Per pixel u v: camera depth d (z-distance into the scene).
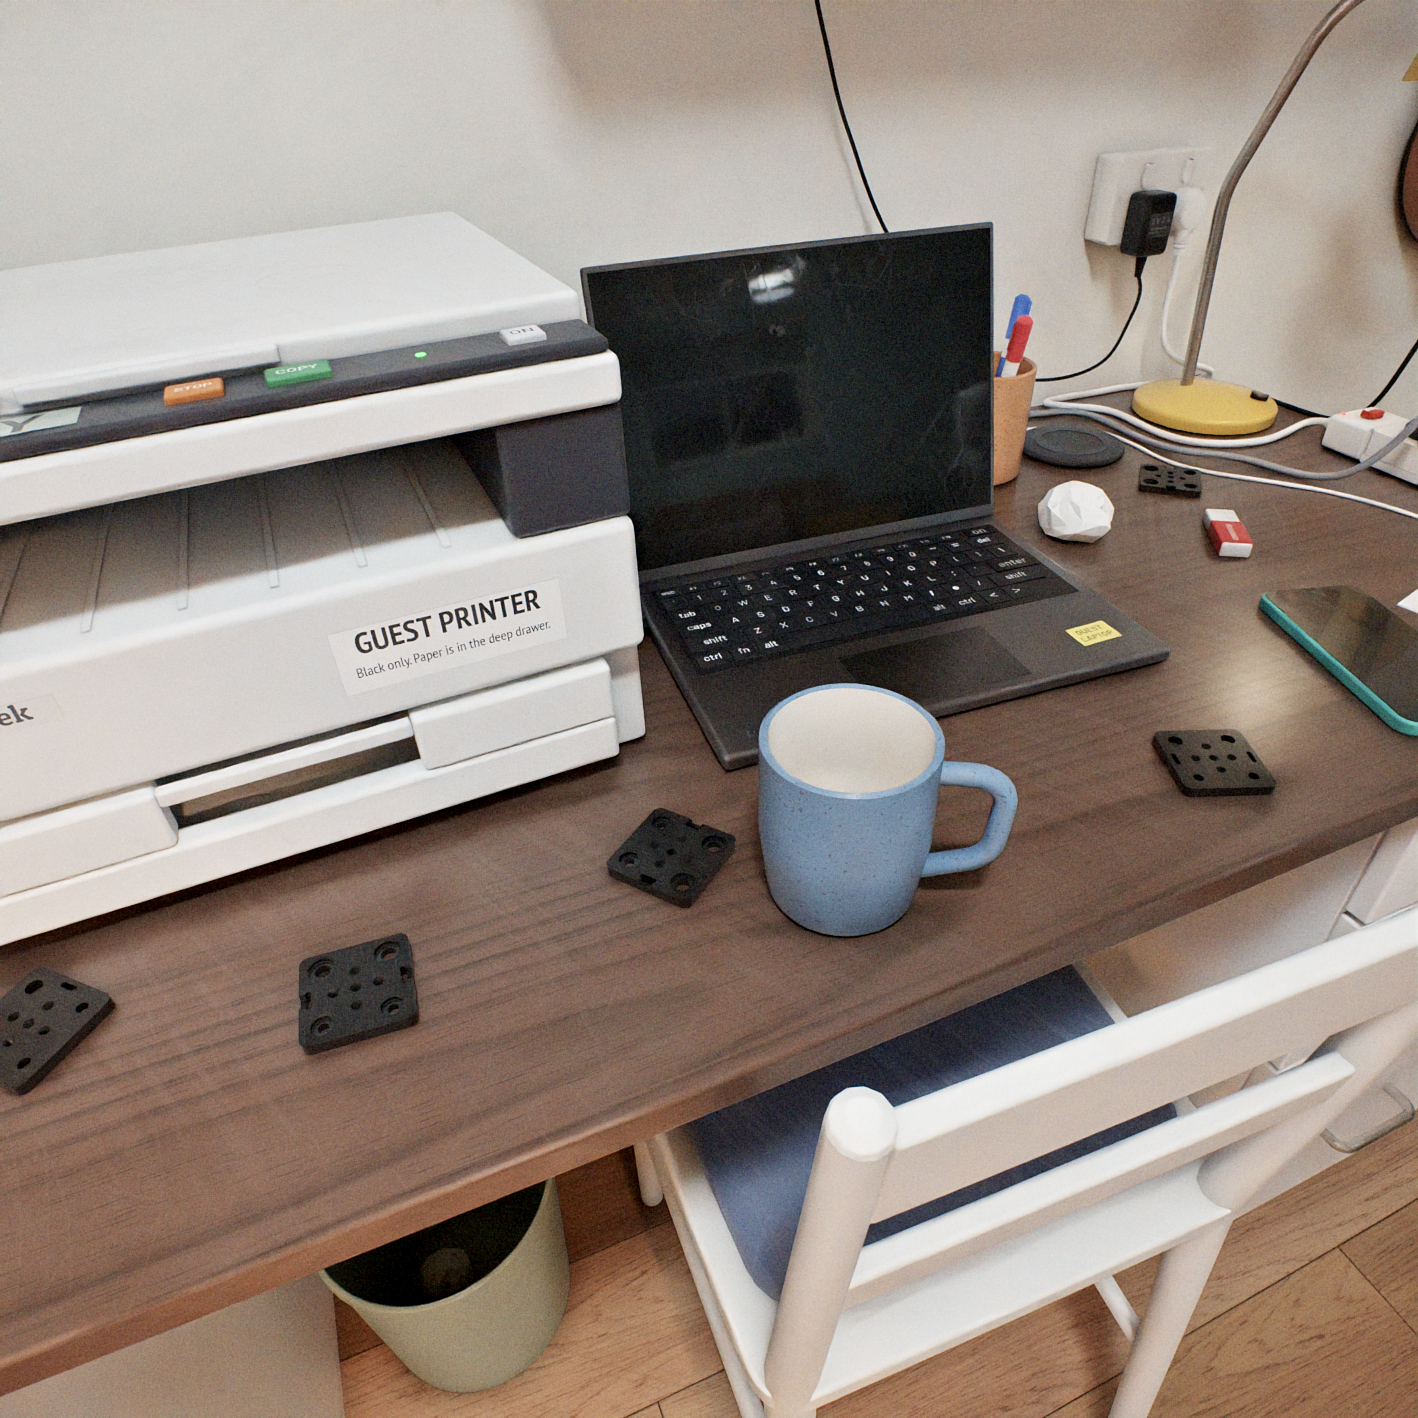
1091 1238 0.597
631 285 0.607
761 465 0.677
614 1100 0.376
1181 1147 0.453
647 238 0.759
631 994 0.417
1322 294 1.073
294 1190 0.352
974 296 0.678
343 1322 0.987
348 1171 0.357
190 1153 0.365
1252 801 0.494
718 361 0.641
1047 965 0.434
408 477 0.510
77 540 0.468
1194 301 1.008
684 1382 0.930
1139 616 0.644
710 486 0.672
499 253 0.504
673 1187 0.645
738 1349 0.560
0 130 0.573
